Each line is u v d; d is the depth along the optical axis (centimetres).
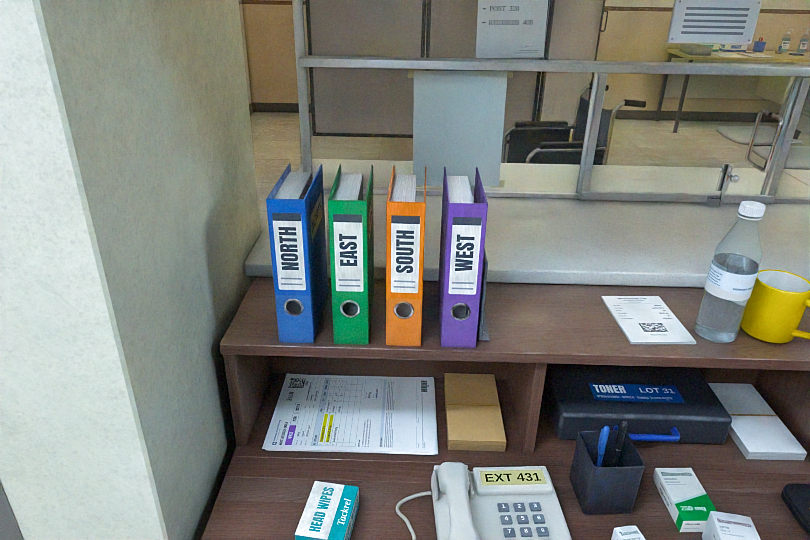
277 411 112.0
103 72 60.9
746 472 101.1
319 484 92.2
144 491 76.1
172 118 78.6
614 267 113.1
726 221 134.5
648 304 106.0
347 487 91.8
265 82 656.0
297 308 95.4
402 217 84.3
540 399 98.4
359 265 88.0
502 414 113.2
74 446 72.8
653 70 129.4
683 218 135.7
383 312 103.1
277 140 564.4
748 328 98.1
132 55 67.1
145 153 70.9
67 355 66.6
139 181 69.6
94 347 66.0
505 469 94.7
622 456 96.3
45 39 51.6
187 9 82.8
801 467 102.3
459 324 92.2
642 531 90.2
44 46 51.7
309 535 84.0
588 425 105.2
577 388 110.6
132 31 66.9
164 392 78.2
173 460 81.8
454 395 114.2
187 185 84.4
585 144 140.3
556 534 85.5
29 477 75.5
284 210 84.3
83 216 58.8
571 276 112.0
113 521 78.8
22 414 70.7
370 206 92.9
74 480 75.5
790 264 115.4
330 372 123.0
